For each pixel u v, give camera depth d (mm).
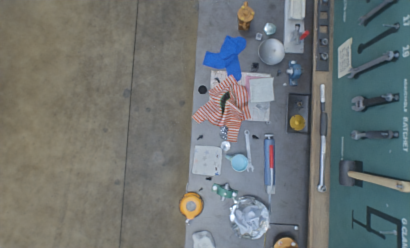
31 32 2382
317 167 1252
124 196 2285
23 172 2299
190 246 1383
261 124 1426
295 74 1370
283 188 1403
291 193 1401
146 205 2280
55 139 2318
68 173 2298
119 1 2402
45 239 2261
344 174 995
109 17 2392
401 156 797
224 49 1448
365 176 885
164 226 2268
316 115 1269
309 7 1470
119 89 2348
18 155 2309
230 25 1463
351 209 1051
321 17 1301
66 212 2276
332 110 1261
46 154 2309
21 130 2323
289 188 1403
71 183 2293
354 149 1053
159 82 2352
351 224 1046
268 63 1415
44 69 2360
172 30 2384
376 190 904
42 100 2341
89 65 2362
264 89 1421
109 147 2313
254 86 1419
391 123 848
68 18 2391
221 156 1412
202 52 1452
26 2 2401
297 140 1420
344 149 1130
